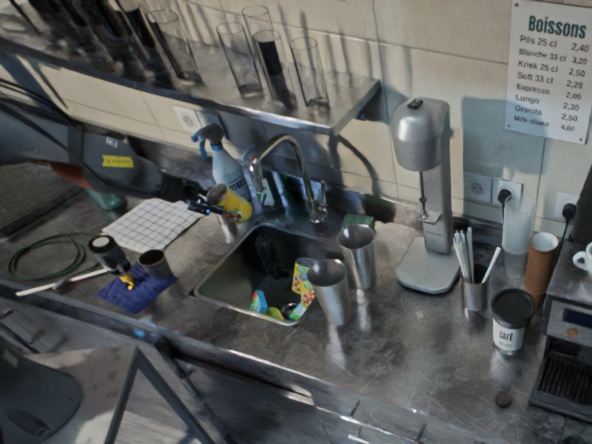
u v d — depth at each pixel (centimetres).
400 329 148.0
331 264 142.0
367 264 149.7
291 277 186.5
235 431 201.0
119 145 130.7
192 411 193.7
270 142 144.6
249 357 142.8
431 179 141.8
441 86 136.5
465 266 142.0
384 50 135.0
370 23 131.2
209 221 177.0
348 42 137.0
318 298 140.7
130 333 162.2
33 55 147.0
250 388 163.7
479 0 118.3
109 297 156.2
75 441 133.8
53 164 130.3
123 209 180.9
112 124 194.7
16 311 176.7
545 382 129.1
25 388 129.3
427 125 120.0
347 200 176.2
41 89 195.2
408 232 173.2
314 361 141.5
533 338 145.6
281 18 139.1
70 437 134.5
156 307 153.8
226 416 191.7
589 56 118.0
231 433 204.6
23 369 129.5
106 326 163.9
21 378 128.6
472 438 131.2
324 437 172.5
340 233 147.8
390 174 164.1
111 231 172.9
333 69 144.3
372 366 140.3
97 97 187.2
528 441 126.4
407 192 167.0
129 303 154.7
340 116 129.8
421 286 154.2
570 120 130.2
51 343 190.5
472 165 150.7
